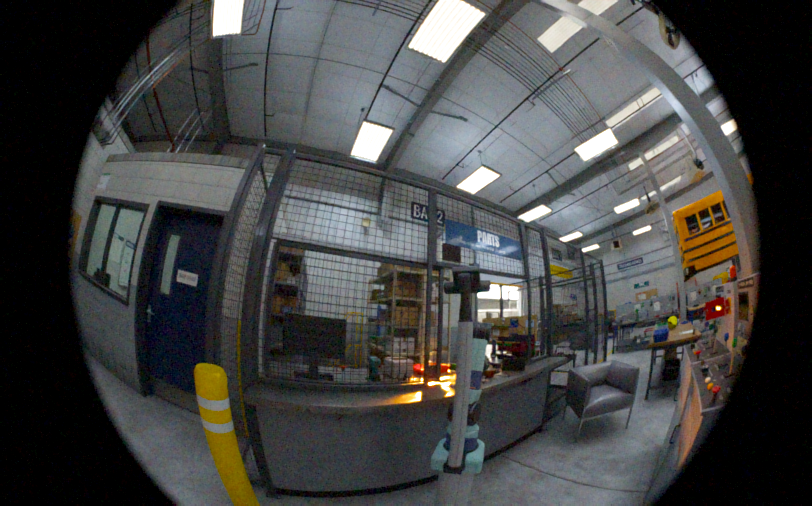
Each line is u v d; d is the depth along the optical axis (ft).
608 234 33.313
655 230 22.774
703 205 7.063
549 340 6.411
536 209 22.353
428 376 4.258
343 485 2.618
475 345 2.946
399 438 3.542
